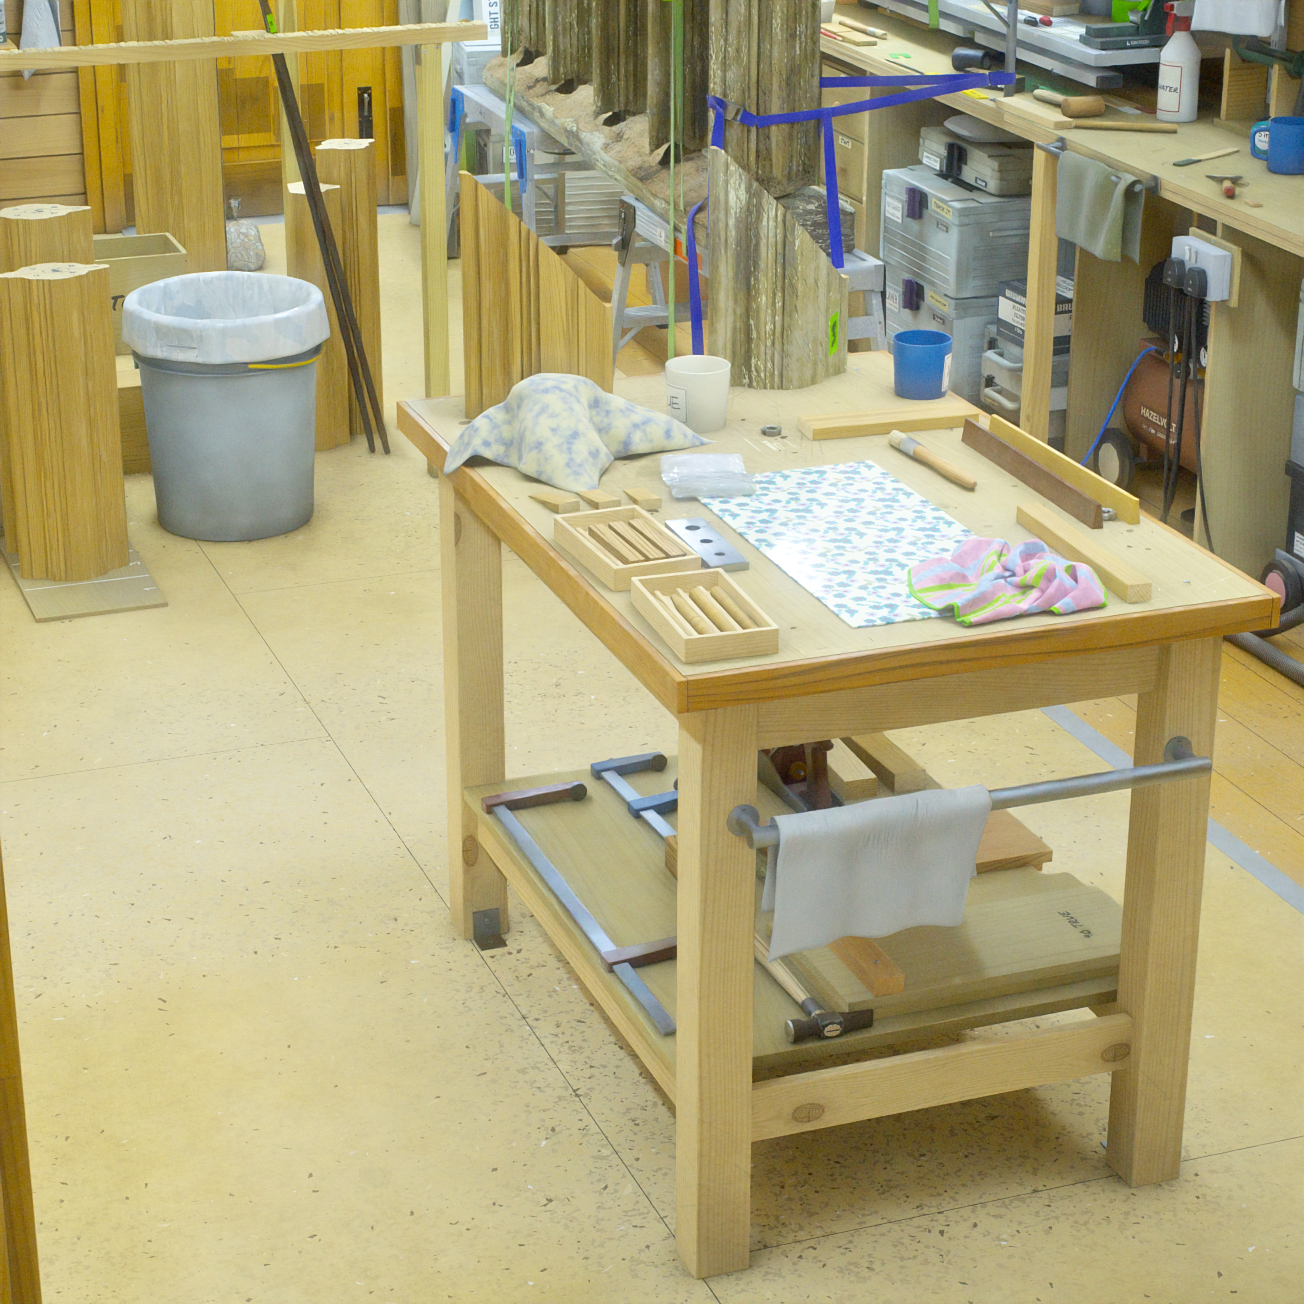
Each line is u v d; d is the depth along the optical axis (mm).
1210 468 5602
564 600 3763
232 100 8377
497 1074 3999
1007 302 6381
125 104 8270
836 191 6048
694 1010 3418
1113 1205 3698
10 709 5172
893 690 3374
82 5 8123
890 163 6869
